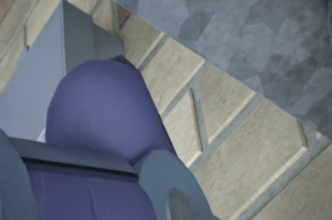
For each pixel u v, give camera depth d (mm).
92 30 784
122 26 848
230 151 615
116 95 105
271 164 569
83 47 757
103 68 108
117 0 341
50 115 108
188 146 668
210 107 656
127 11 841
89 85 105
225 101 640
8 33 1162
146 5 345
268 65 386
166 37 759
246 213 583
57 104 107
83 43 761
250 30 367
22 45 1095
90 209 86
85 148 103
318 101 413
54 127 106
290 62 388
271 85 397
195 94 687
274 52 381
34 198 78
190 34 362
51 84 735
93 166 92
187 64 708
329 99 413
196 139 660
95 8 923
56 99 107
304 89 404
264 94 401
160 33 764
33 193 78
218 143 638
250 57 380
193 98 688
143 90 110
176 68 722
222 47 372
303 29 373
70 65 726
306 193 531
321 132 432
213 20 359
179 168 108
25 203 77
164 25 356
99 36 795
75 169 88
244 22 363
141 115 106
